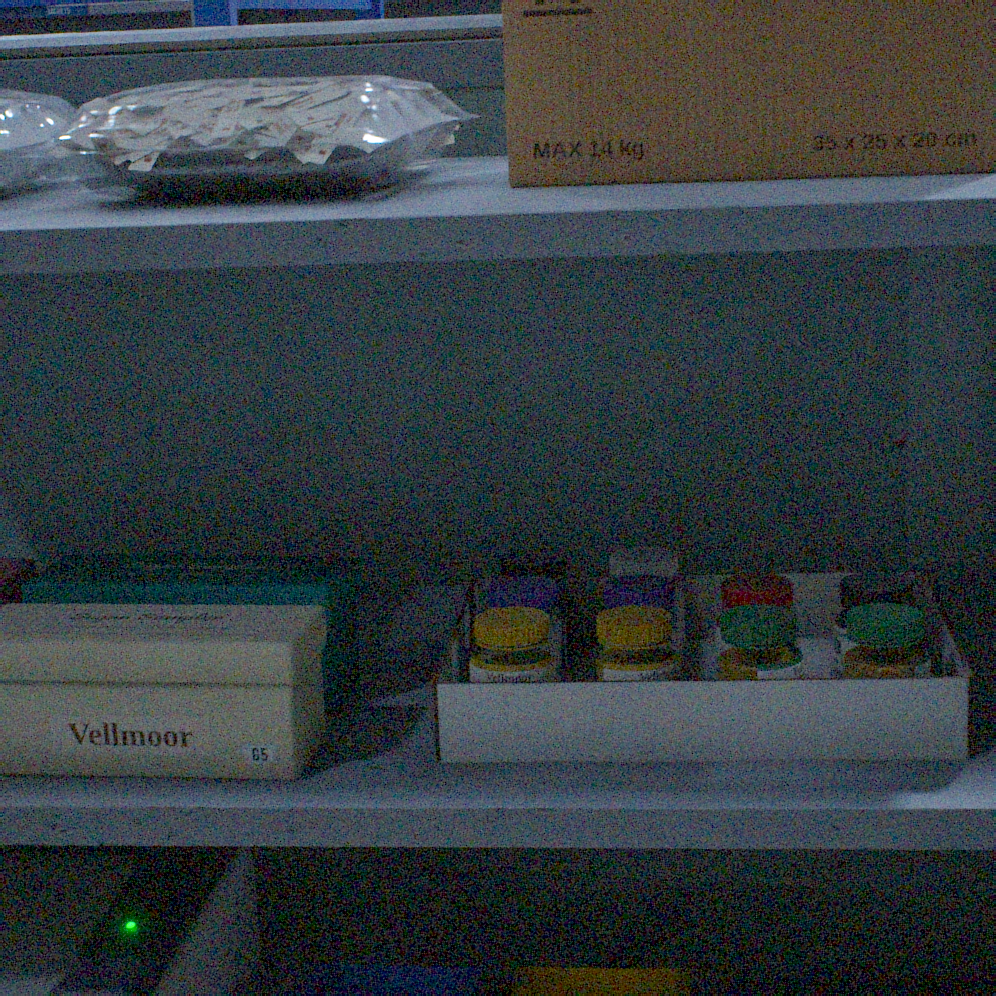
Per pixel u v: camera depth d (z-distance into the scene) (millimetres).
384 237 1281
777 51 1401
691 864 1984
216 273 1899
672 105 1422
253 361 1915
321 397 1915
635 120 1429
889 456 1867
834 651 1539
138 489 1958
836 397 1860
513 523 1923
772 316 1849
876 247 1247
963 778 1377
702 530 1903
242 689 1416
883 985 1934
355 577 1604
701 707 1420
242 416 1929
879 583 1521
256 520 1951
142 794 1414
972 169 1400
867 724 1411
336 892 2034
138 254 1301
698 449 1886
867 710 1409
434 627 1775
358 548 1946
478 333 1884
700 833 1351
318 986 1769
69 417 1949
